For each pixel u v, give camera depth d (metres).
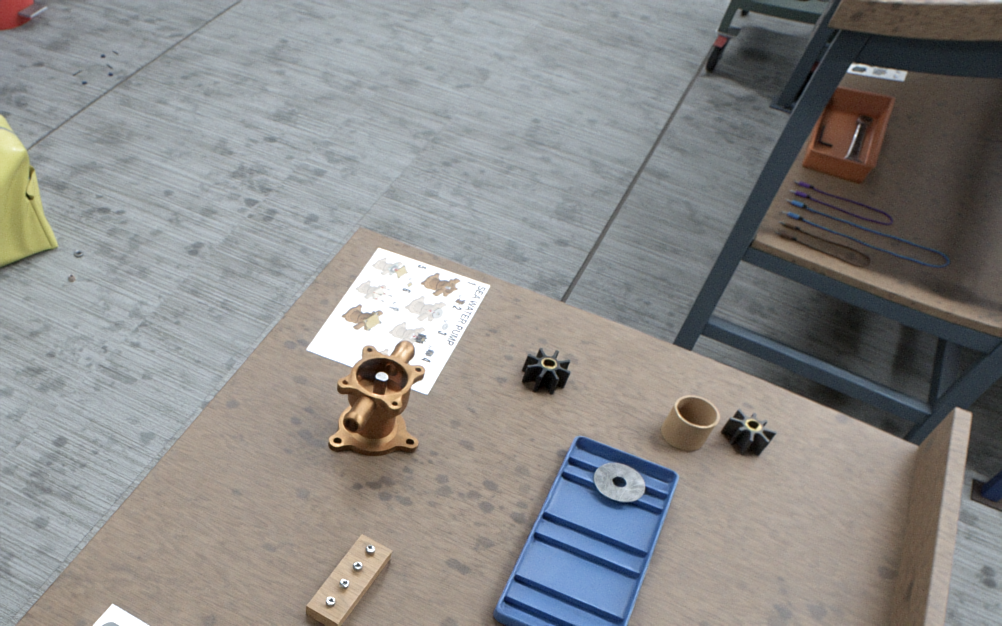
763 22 3.462
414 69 3.093
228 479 0.846
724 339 2.097
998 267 1.869
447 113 2.932
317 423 0.891
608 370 0.950
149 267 2.420
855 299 1.861
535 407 0.915
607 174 2.777
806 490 0.869
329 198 2.630
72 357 2.216
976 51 1.504
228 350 2.255
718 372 0.957
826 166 2.036
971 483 2.122
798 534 0.838
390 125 2.872
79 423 2.095
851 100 2.199
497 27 3.320
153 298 2.351
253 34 3.190
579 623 0.767
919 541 0.800
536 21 3.370
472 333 0.974
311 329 0.967
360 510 0.831
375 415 0.828
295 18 3.278
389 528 0.821
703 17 3.471
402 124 2.879
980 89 2.260
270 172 2.692
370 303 0.993
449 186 2.692
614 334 0.983
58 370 2.188
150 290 2.368
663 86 3.133
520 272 2.476
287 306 2.357
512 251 2.527
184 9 3.287
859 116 2.200
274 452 0.867
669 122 3.000
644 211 2.673
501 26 3.327
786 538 0.834
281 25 3.240
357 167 2.727
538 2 3.469
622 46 3.293
